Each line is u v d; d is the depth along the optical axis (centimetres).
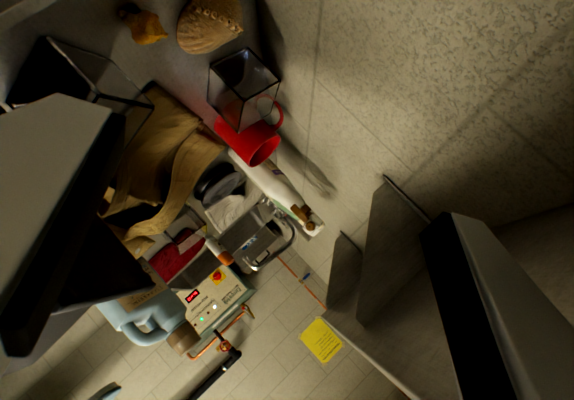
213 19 46.9
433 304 41.6
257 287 306.0
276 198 84.6
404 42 37.4
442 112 40.4
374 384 292.1
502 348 5.5
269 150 76.3
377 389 291.4
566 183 34.5
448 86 37.0
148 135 58.7
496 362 5.4
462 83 35.3
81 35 39.0
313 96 63.0
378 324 53.4
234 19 49.6
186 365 294.5
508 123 34.5
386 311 56.0
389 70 42.3
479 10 28.9
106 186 5.5
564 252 28.1
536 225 37.0
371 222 62.5
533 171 36.4
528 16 26.6
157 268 112.4
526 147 34.9
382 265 61.1
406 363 34.0
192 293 246.1
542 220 36.9
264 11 55.4
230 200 111.3
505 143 36.6
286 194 84.0
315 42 50.4
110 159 5.3
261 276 307.7
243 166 83.4
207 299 245.4
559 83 28.3
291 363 294.9
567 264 26.4
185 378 292.7
